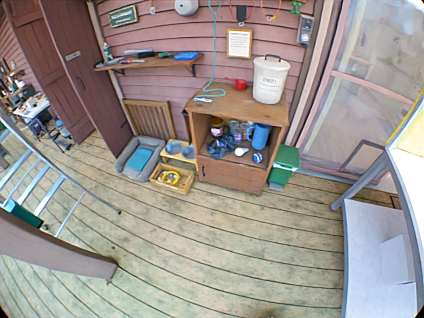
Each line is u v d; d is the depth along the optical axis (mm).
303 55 833
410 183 485
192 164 1653
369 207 962
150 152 1643
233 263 1027
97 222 1227
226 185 1366
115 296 835
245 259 1040
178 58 939
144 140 1719
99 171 1622
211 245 1127
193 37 972
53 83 1345
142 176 1416
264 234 1156
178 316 781
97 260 790
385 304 476
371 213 926
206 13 823
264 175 1112
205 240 1151
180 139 1819
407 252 505
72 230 1151
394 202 1141
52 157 1812
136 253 1073
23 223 416
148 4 838
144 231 1197
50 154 1856
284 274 937
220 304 837
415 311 339
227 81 1154
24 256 356
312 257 988
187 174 1519
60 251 540
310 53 796
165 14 880
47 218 1198
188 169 1612
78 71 1029
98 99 1327
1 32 1145
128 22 938
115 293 850
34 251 406
